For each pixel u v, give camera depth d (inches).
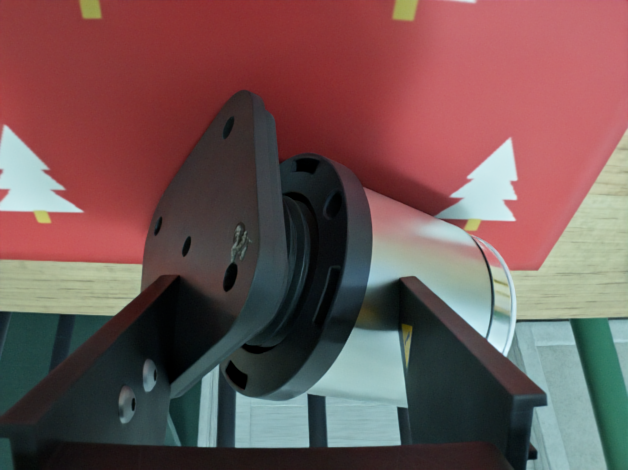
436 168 6.62
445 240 5.89
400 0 4.91
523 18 5.07
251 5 4.89
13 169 6.28
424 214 6.22
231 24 5.03
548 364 66.87
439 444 2.43
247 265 4.04
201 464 2.24
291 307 5.08
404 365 4.88
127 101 5.64
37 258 7.64
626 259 8.35
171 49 5.20
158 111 5.77
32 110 5.64
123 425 3.28
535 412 62.48
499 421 2.60
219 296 4.30
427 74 5.56
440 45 5.30
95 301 8.57
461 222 7.41
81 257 7.66
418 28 5.14
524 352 67.30
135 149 6.16
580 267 8.45
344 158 6.43
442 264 5.61
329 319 4.65
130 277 8.10
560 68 5.53
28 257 7.61
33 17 4.80
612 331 70.28
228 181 4.85
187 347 4.56
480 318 5.79
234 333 4.03
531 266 8.33
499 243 7.82
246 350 5.70
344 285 4.68
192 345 4.48
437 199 7.04
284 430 61.60
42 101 5.56
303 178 5.73
